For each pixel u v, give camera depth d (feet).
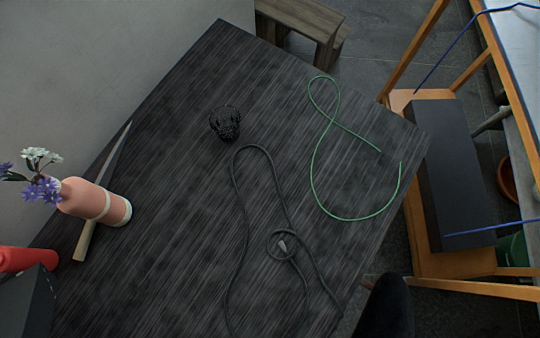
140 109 2.748
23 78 1.792
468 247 3.636
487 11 2.282
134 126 2.695
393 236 4.716
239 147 2.635
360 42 5.869
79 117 2.402
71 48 1.988
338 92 2.795
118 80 2.582
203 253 2.363
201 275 2.311
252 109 2.747
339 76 5.611
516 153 4.023
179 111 2.740
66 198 1.720
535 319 4.292
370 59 5.743
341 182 2.543
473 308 4.357
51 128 2.199
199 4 2.961
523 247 4.021
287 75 2.860
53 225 2.413
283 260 2.318
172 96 2.789
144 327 2.183
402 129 2.697
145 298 2.250
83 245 2.286
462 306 4.369
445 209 3.790
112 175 2.553
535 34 2.223
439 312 4.348
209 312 2.227
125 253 2.353
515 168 3.958
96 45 2.164
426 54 5.811
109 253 2.351
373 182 2.544
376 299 2.377
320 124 2.705
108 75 2.443
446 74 5.670
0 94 1.715
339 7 6.156
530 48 2.177
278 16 4.078
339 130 2.688
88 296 2.244
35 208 2.458
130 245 2.374
